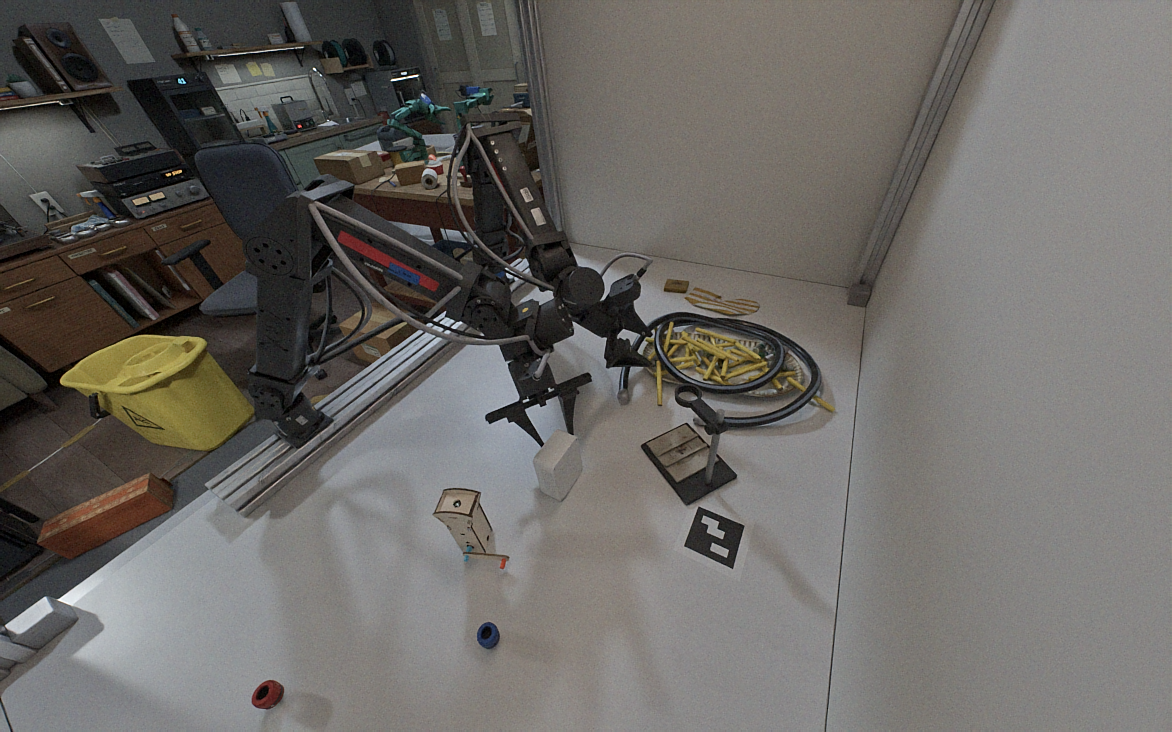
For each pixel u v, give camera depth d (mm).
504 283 582
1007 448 243
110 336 2337
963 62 644
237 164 1909
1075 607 166
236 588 545
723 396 736
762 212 967
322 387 2074
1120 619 147
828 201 885
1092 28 294
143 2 2441
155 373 1597
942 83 675
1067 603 170
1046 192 288
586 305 625
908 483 374
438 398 798
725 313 924
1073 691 156
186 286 2599
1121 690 139
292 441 680
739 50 806
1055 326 233
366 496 639
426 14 3503
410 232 3338
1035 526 202
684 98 904
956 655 232
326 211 427
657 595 494
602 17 889
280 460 658
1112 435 174
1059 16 356
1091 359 198
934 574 281
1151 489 150
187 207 2500
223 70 2828
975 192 432
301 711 437
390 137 2012
